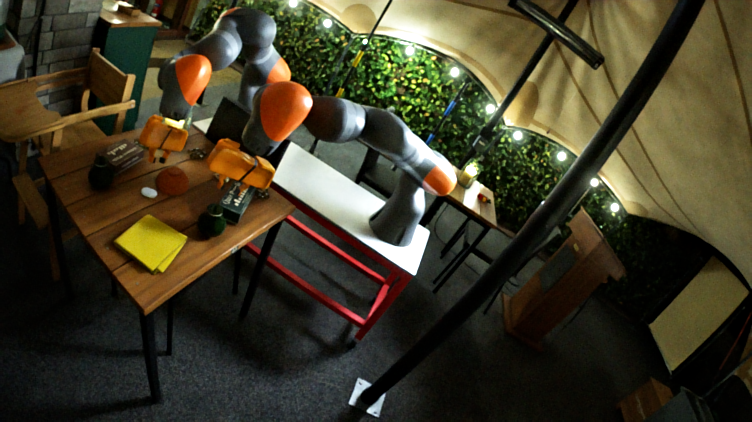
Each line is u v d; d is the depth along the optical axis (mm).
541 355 2549
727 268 3069
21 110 625
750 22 813
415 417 1543
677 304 3766
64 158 702
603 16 2147
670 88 1855
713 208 2125
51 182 618
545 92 3088
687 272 3781
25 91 684
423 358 1265
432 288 2562
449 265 2526
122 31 1401
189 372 1135
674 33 609
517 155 3986
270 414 1197
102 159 705
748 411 2868
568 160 3855
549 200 922
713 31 1138
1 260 786
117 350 990
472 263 3230
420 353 1250
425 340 1232
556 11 2449
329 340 1695
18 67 732
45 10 847
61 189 631
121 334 1053
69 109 1424
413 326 2115
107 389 843
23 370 613
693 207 2474
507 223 4699
